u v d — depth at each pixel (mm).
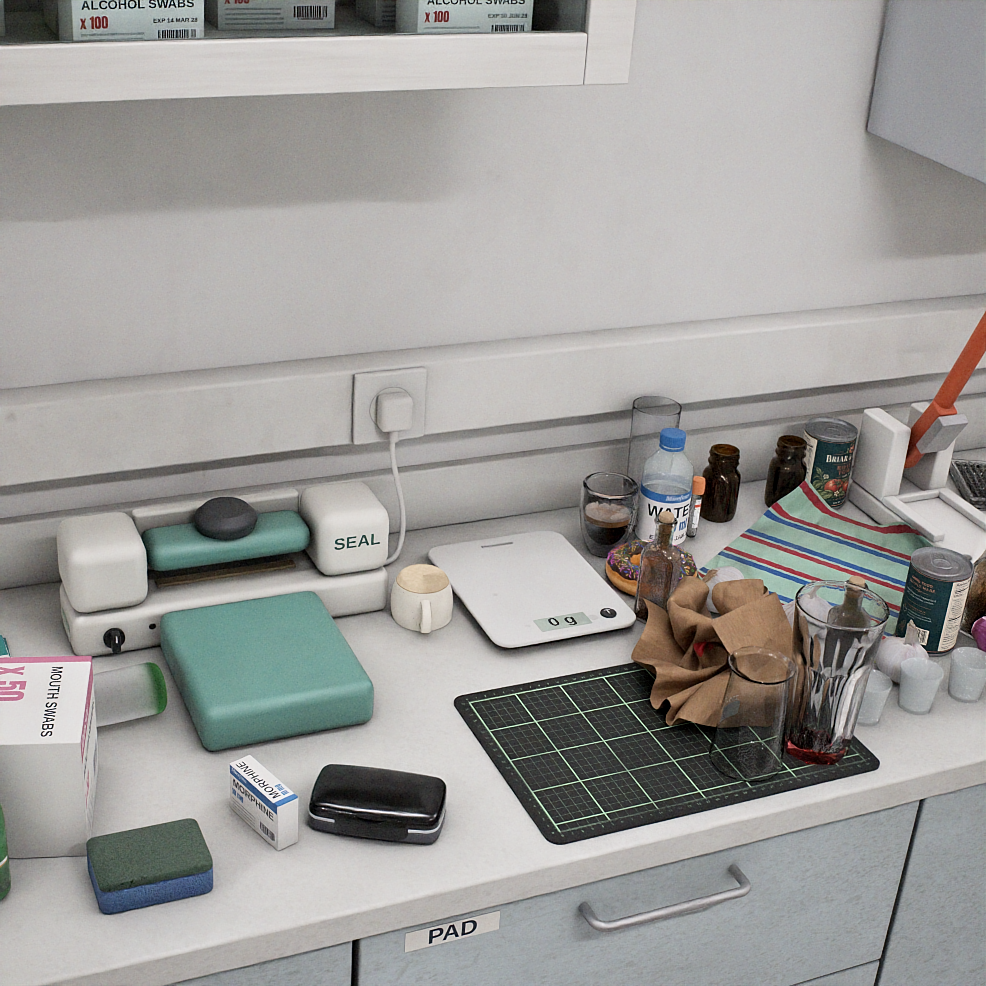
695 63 1773
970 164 1732
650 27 1731
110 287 1619
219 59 1227
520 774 1469
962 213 2028
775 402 2044
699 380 1915
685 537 1873
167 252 1626
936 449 1931
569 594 1739
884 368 2026
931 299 2063
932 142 1785
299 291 1706
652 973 1517
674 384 1902
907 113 1819
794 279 1967
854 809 1496
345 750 1489
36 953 1225
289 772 1453
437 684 1598
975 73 1704
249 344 1711
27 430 1599
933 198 1997
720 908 1514
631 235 1842
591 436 1950
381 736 1512
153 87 1216
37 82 1179
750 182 1875
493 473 1892
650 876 1452
